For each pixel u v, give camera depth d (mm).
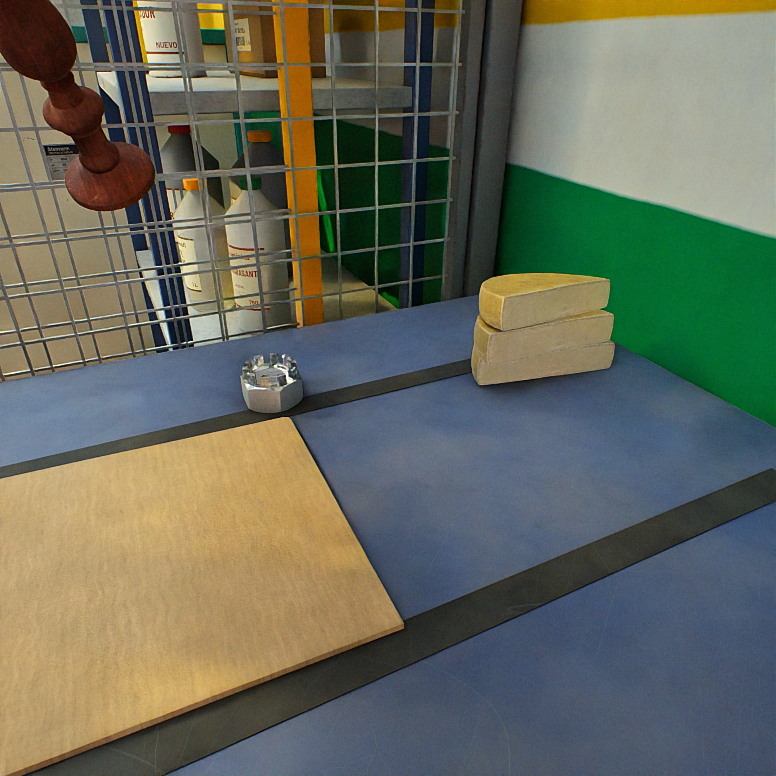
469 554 347
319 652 284
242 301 914
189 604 309
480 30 639
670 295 558
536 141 678
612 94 568
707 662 287
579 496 393
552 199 675
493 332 477
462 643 295
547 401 499
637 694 272
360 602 310
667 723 260
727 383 523
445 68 810
